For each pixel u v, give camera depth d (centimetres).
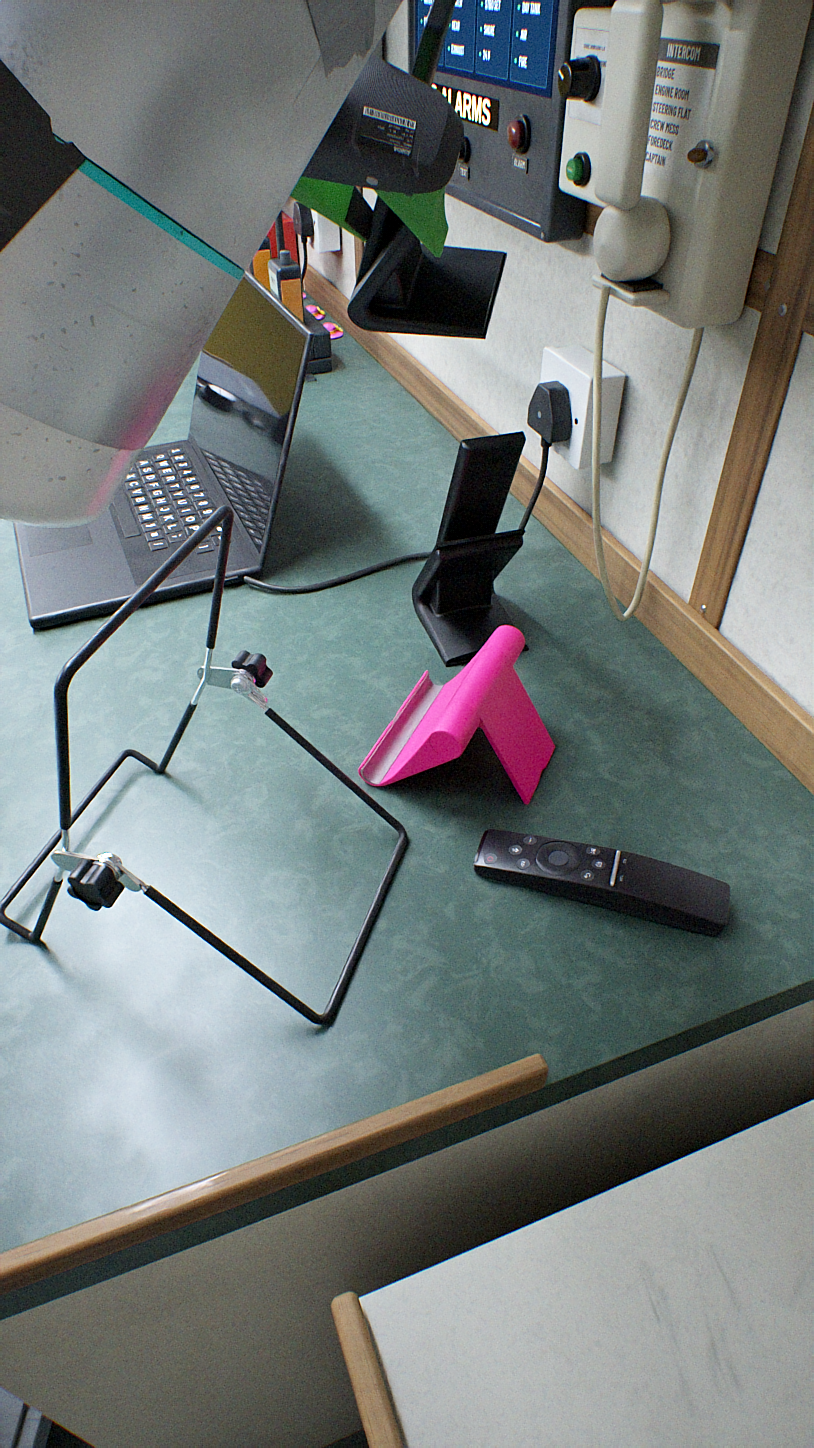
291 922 56.0
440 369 113.1
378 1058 49.1
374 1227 52.7
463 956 54.0
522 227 77.8
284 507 97.0
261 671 57.3
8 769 66.8
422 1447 36.1
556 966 53.4
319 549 90.2
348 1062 49.0
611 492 82.3
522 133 73.2
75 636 79.5
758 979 52.4
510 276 89.9
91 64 18.5
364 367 128.7
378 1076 48.3
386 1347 38.8
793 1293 40.1
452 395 108.8
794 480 60.0
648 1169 66.7
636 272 58.8
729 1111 64.4
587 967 53.3
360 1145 43.9
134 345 22.5
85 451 23.8
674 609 74.5
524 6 69.1
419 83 38.0
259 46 19.4
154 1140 45.9
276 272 118.3
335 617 81.1
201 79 19.3
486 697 60.8
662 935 54.9
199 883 58.5
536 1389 37.6
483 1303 40.1
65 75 18.5
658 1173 44.2
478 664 62.8
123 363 22.7
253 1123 46.5
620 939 54.7
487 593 78.9
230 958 48.1
